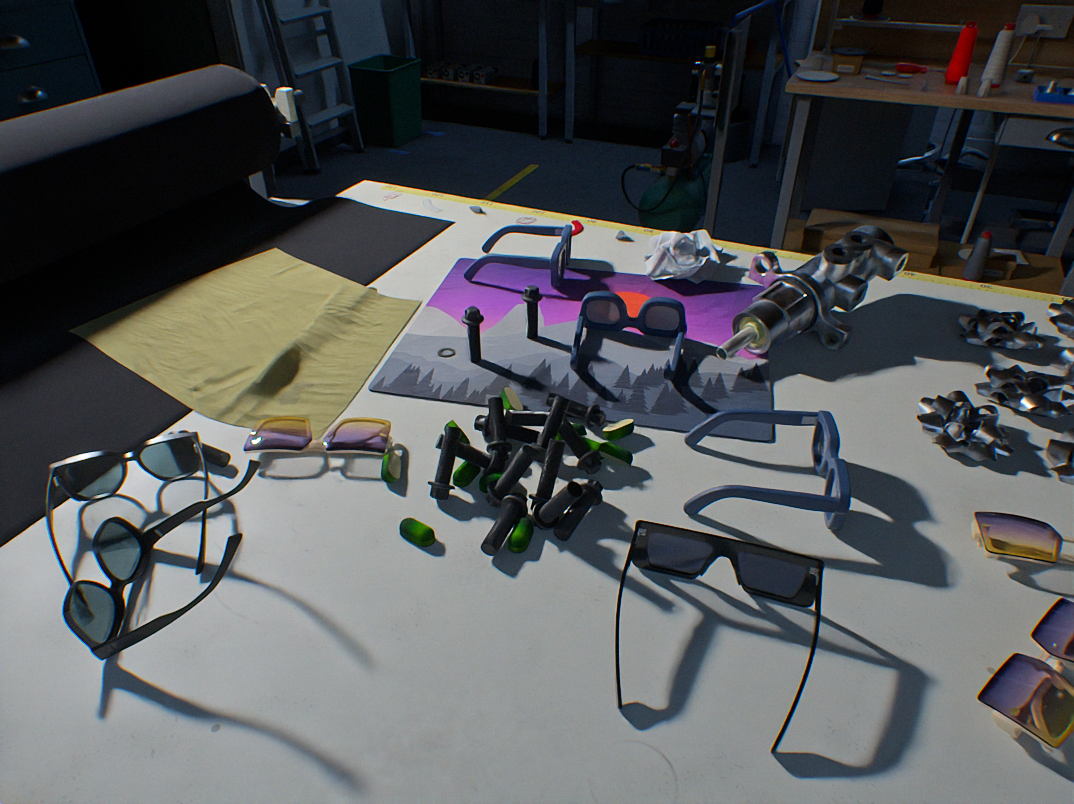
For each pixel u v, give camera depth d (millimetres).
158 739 548
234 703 571
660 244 1140
